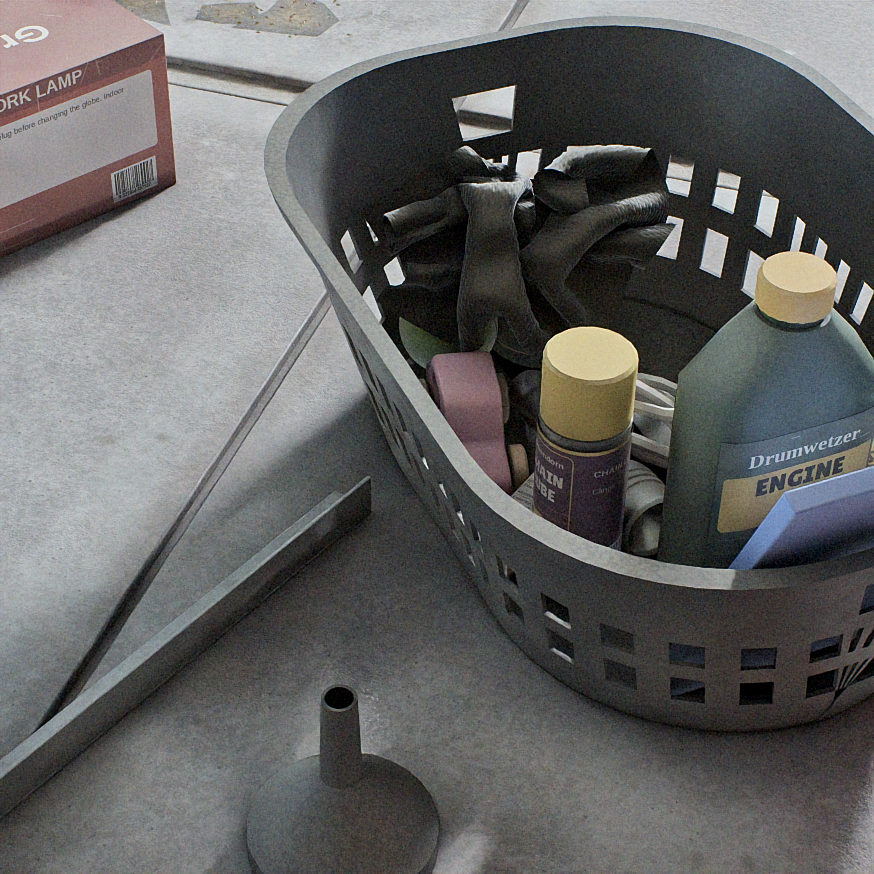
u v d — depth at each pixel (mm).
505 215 1209
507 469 1192
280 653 1127
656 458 1182
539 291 1262
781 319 983
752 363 991
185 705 1095
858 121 1226
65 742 1049
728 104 1314
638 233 1237
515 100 1323
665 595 914
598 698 1083
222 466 1264
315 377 1326
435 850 1005
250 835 1003
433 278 1235
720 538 1046
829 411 1013
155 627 1142
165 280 1411
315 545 1181
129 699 1083
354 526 1210
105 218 1472
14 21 1437
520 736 1081
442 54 1289
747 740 1081
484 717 1091
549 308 1268
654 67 1326
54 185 1429
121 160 1460
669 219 1481
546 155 1347
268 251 1441
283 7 1735
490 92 1624
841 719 1094
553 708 1097
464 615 1153
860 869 1014
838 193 1246
